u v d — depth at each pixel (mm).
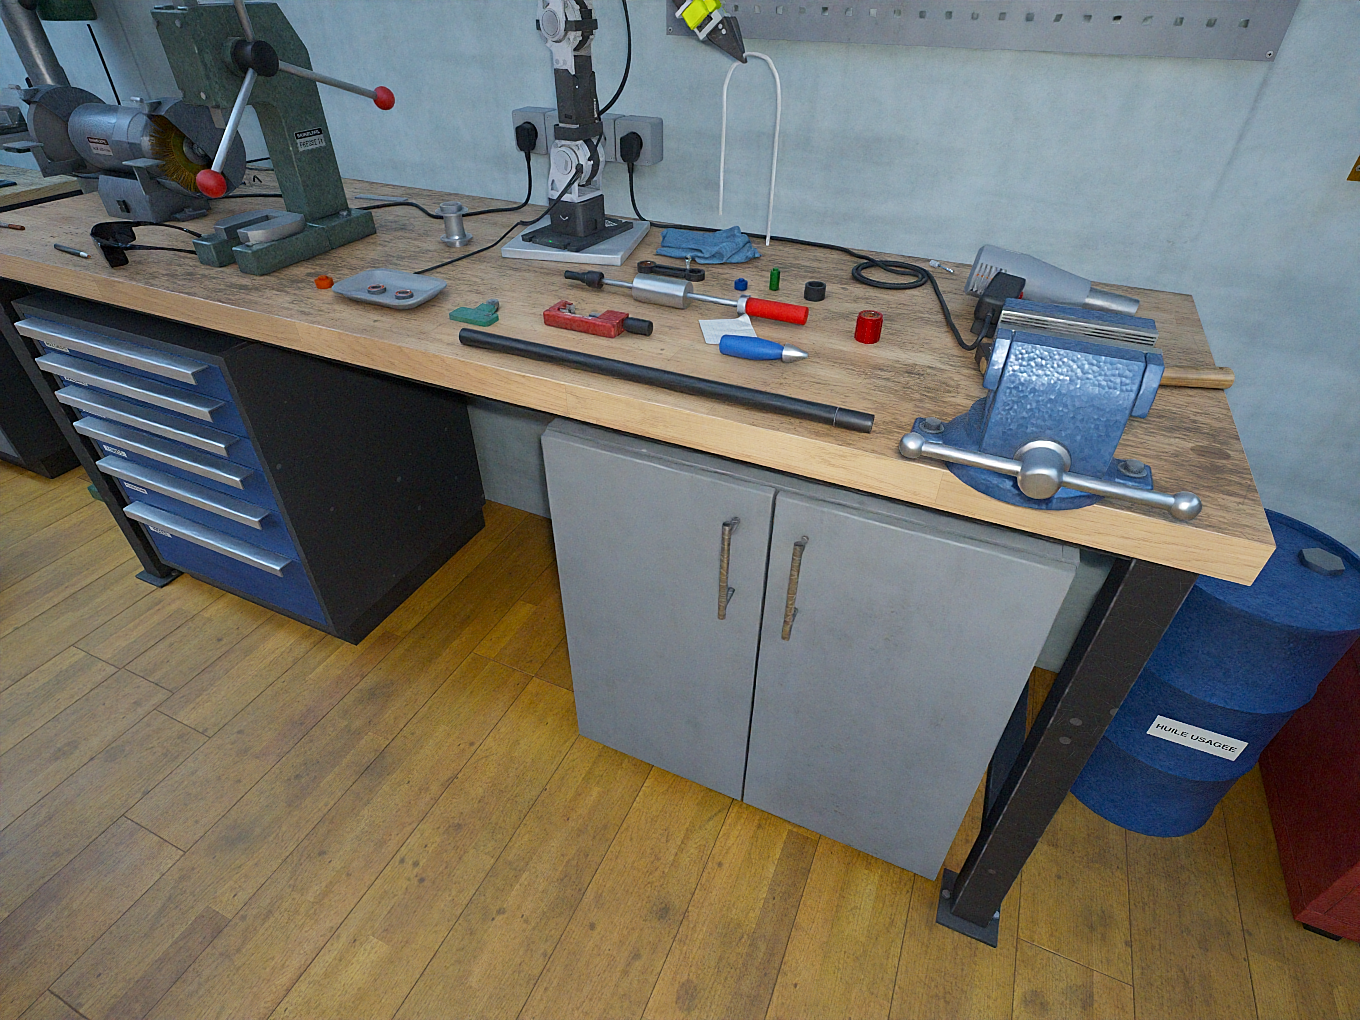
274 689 1618
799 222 1347
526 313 1067
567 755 1488
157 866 1300
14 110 1628
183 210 1447
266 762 1470
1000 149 1152
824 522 885
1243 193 1058
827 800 1205
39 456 2208
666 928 1222
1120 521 695
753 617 1033
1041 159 1137
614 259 1232
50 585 1881
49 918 1228
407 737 1520
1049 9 1021
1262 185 1044
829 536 894
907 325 1042
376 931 1215
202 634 1748
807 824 1270
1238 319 1146
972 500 748
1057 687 917
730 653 1098
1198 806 1304
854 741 1092
